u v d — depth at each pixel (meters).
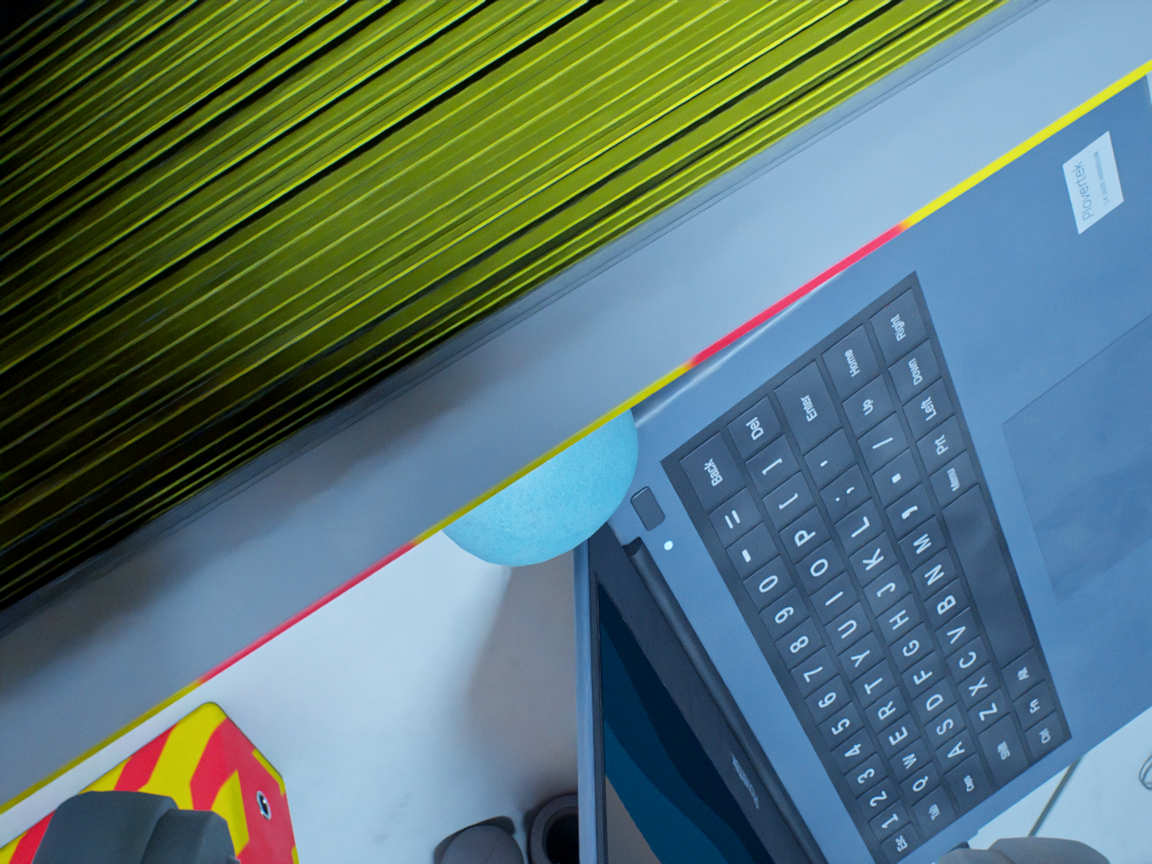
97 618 0.142
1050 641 0.735
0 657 0.143
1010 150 0.134
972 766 0.768
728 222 0.140
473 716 0.655
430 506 0.135
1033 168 0.573
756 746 0.696
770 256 0.136
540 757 0.683
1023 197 0.579
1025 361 0.626
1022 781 0.792
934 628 0.700
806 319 0.575
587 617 0.547
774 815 0.714
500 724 0.663
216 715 0.596
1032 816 0.846
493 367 0.141
